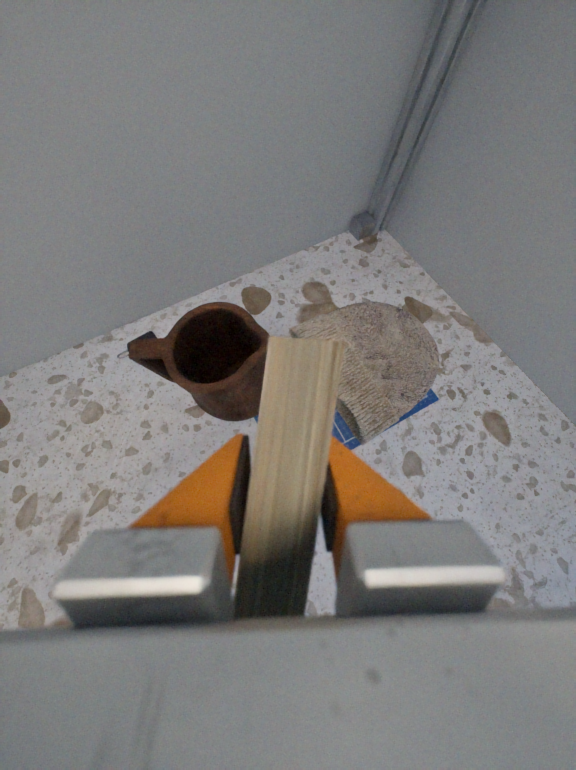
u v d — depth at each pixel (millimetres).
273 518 74
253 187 379
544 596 340
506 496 383
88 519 354
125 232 339
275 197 411
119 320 454
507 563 352
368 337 424
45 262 320
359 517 61
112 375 432
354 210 533
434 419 423
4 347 385
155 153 287
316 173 414
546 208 335
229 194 369
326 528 75
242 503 78
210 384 248
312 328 442
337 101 341
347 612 55
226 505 65
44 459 380
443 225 463
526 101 308
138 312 461
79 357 442
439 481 388
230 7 230
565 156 301
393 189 483
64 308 382
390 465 394
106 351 448
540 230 351
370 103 366
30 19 187
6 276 311
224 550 62
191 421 408
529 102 306
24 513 354
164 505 64
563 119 290
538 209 343
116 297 412
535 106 303
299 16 257
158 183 312
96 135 252
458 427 420
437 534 53
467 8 294
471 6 301
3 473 372
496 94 327
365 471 75
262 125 318
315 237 540
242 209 399
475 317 492
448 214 446
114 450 388
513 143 334
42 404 410
